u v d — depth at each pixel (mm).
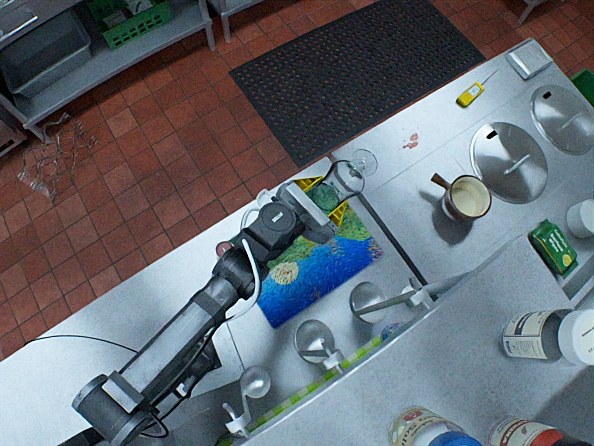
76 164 1950
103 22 1926
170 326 496
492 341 429
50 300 1739
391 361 420
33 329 1694
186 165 1964
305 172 980
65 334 843
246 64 2151
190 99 2078
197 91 2095
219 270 572
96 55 1863
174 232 1860
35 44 1824
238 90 2102
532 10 2414
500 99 1072
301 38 2217
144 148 1985
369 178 981
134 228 1859
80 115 2036
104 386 424
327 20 2273
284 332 867
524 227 958
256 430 414
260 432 395
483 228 953
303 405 404
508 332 408
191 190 1925
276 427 396
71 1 1349
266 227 556
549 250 904
